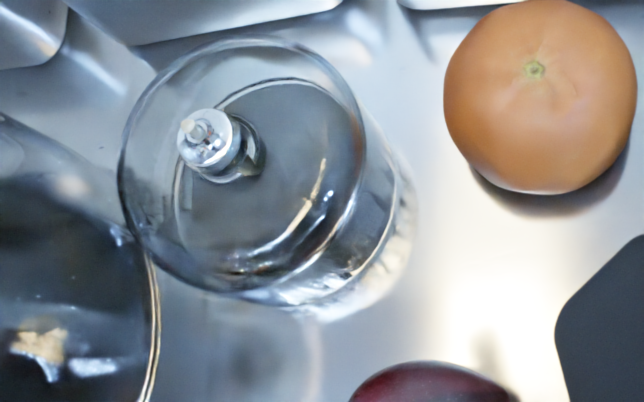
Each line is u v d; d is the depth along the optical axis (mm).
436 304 298
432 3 314
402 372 258
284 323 313
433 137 313
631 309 105
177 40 356
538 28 256
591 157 258
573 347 113
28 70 377
